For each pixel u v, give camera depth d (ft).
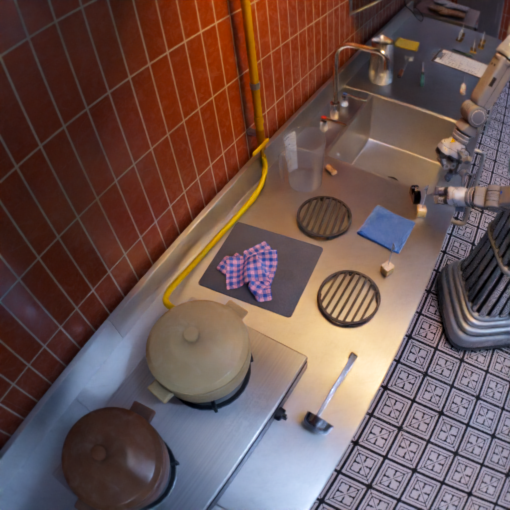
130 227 3.553
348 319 3.739
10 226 2.458
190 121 3.672
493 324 5.675
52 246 2.855
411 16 8.113
